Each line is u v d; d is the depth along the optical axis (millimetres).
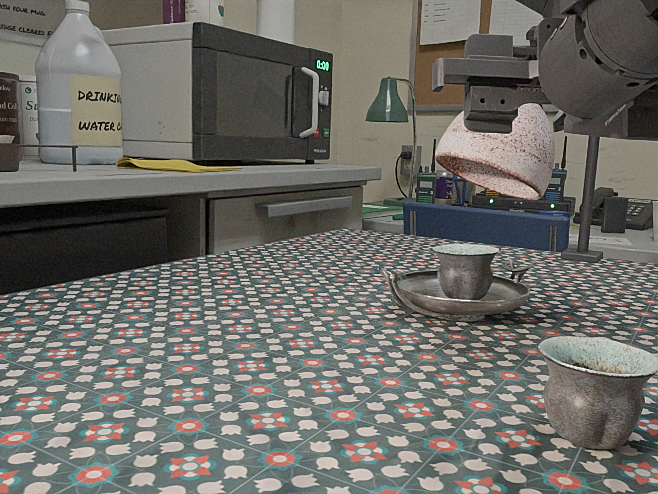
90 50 1143
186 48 1224
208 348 564
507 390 491
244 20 1972
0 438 387
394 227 1672
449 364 544
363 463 372
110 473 351
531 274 942
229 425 415
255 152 1375
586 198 1069
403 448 392
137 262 1015
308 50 1498
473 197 2030
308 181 1315
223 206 1160
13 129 1187
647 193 1947
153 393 462
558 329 661
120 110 1214
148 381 484
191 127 1245
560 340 432
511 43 386
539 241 1356
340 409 445
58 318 639
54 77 1128
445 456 383
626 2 263
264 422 421
